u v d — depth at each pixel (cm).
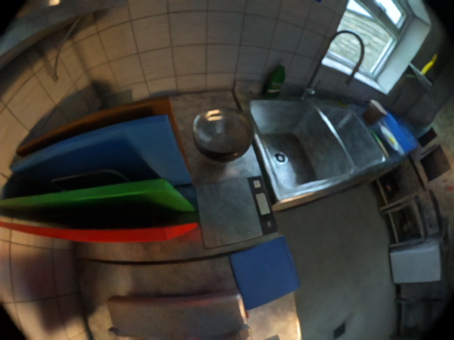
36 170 14.5
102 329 17.1
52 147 12.7
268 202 42.1
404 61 43.4
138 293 27.2
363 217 134.5
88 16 18.9
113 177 28.0
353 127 86.3
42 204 9.7
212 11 34.8
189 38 43.5
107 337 15.9
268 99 70.6
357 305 79.2
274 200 45.5
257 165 50.2
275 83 63.2
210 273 33.0
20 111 11.3
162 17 32.6
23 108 12.2
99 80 45.1
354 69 36.6
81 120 15.6
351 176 52.6
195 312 22.2
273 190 46.2
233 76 64.9
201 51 50.1
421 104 73.2
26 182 15.0
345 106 81.6
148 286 28.8
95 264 28.2
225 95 68.2
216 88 69.8
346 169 59.6
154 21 33.0
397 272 80.3
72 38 22.1
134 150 20.4
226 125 49.2
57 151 13.5
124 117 18.6
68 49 22.8
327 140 70.6
